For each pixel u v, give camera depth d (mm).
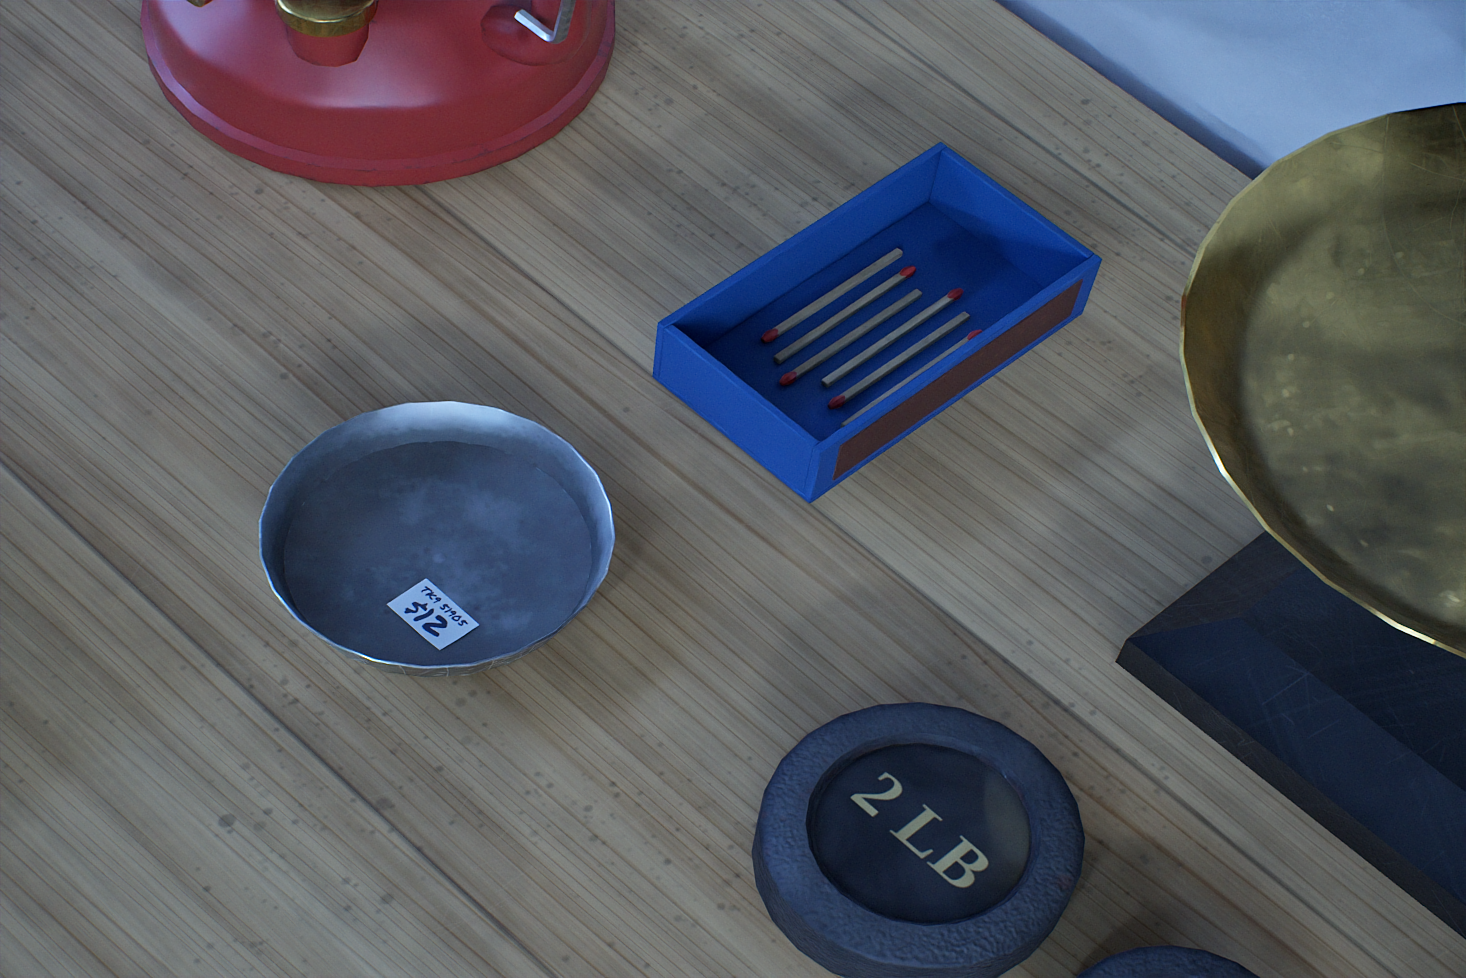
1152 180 851
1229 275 633
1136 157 856
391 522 755
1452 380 644
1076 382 803
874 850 685
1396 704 702
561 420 781
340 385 783
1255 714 718
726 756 722
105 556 744
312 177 821
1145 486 783
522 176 833
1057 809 692
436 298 803
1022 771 698
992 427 791
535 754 718
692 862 704
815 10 883
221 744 713
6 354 780
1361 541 609
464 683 729
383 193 825
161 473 761
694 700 731
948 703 737
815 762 695
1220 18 842
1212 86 866
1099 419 796
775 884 678
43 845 693
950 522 771
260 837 699
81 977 673
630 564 755
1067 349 810
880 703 735
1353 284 653
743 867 704
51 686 719
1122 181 850
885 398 756
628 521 763
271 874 693
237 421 773
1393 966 701
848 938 669
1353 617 716
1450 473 628
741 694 734
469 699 727
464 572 747
